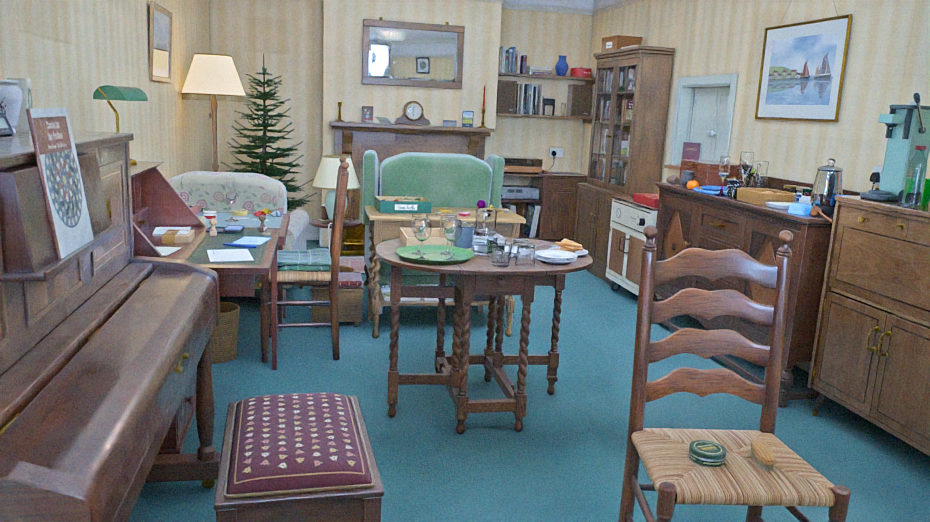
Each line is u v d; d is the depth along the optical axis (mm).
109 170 2107
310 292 5251
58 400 1344
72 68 2917
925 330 2815
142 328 1786
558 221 7259
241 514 1624
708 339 2104
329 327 4459
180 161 5272
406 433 3069
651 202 4992
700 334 2101
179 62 5211
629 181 5769
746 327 3828
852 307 3197
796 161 4212
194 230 3024
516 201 7139
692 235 4380
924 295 2819
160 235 3033
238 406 2045
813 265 3410
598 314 5041
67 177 1623
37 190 1467
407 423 3166
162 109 4640
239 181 4332
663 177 5818
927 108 3075
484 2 6736
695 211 4348
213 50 6722
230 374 3627
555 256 3091
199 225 3268
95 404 1343
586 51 7376
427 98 6823
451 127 6701
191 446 2864
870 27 3656
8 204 1373
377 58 6650
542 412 3351
